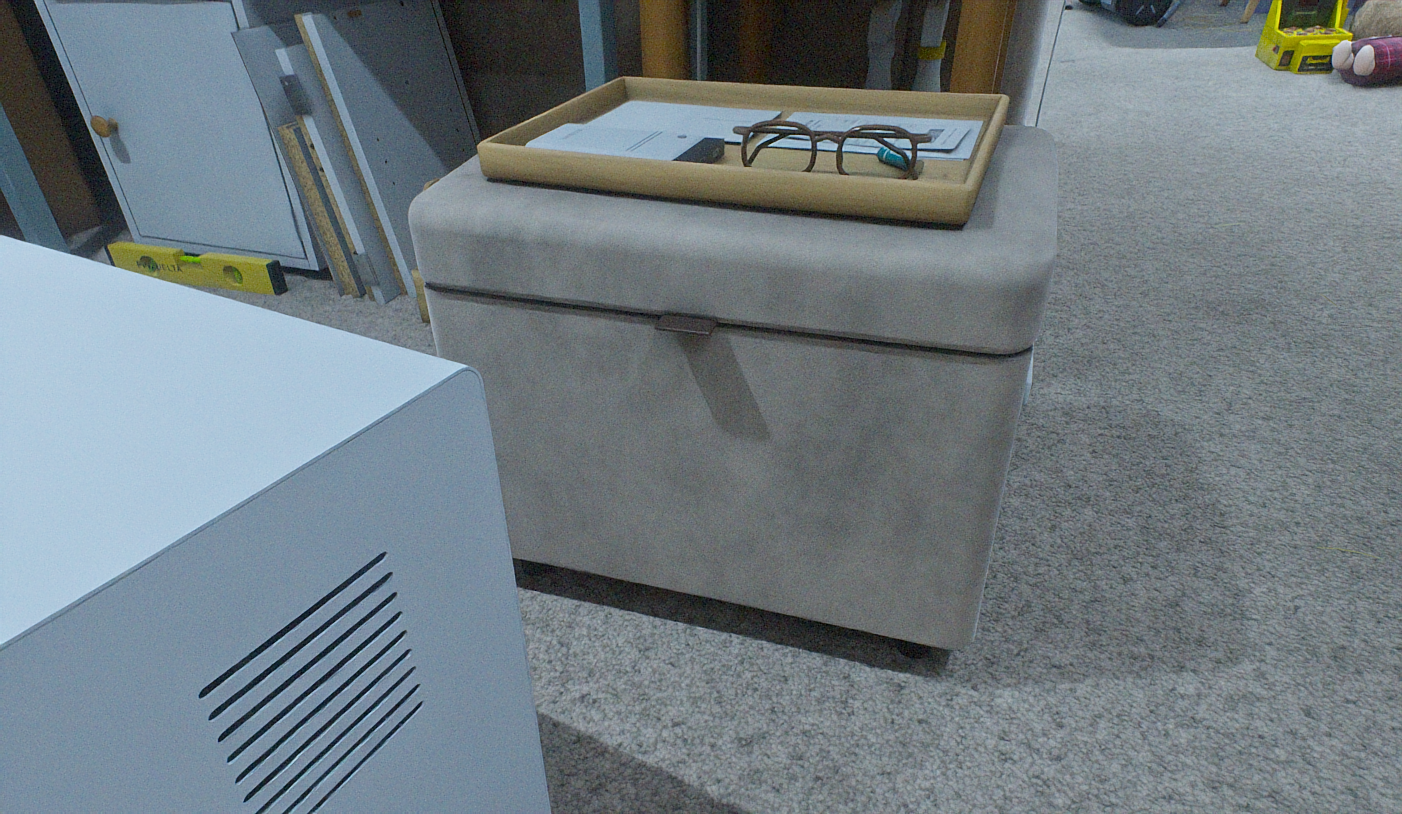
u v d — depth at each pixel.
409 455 0.398
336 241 1.382
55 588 0.292
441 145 1.479
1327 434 1.042
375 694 0.419
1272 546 0.880
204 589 0.325
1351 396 1.111
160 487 0.338
